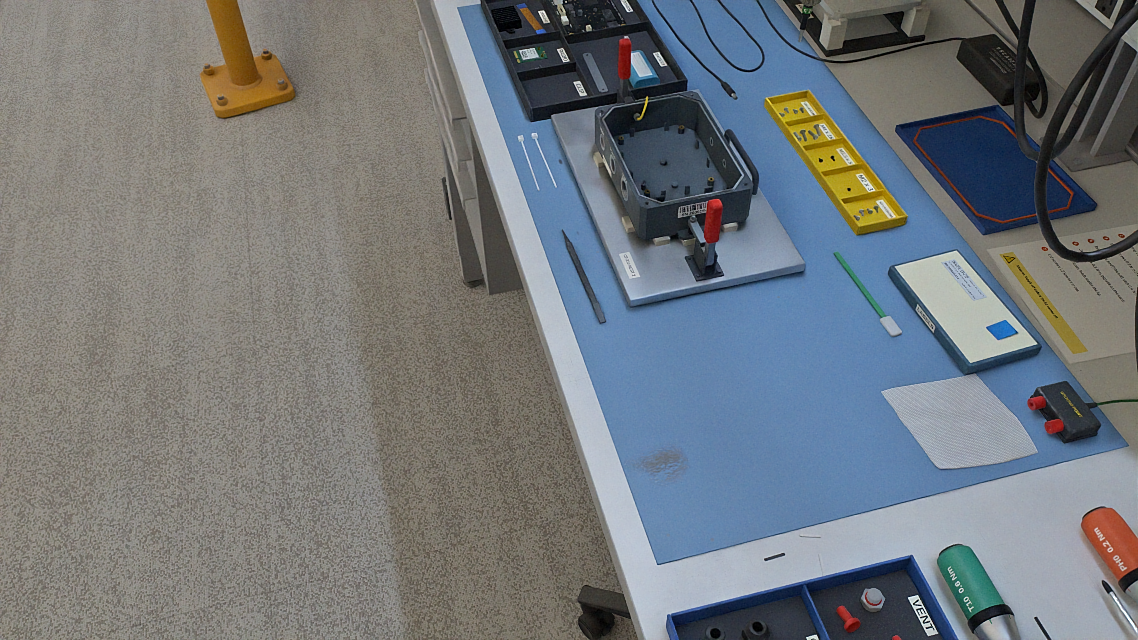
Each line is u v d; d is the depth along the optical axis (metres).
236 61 2.768
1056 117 0.615
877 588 0.813
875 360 0.984
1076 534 0.851
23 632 1.758
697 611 0.788
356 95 2.857
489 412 2.070
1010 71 1.267
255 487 1.954
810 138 1.225
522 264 1.088
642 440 0.922
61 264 2.396
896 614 0.798
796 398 0.953
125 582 1.820
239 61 2.770
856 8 1.333
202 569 1.834
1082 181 1.167
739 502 0.875
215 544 1.869
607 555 1.839
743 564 0.836
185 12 3.181
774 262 1.058
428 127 2.748
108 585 1.816
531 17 1.422
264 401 2.100
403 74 2.927
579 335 1.013
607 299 1.047
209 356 2.188
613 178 1.135
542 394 2.100
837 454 0.908
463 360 2.168
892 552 0.842
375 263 2.381
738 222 1.103
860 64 1.341
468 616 1.762
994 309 1.006
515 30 1.400
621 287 1.051
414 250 2.410
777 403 0.949
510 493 1.934
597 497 0.885
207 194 2.566
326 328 2.240
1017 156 1.197
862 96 1.291
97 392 2.124
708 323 1.021
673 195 1.117
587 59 1.344
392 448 2.012
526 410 2.072
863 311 1.029
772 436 0.923
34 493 1.954
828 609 0.802
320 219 2.493
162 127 2.765
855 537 0.852
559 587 1.797
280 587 1.807
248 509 1.920
